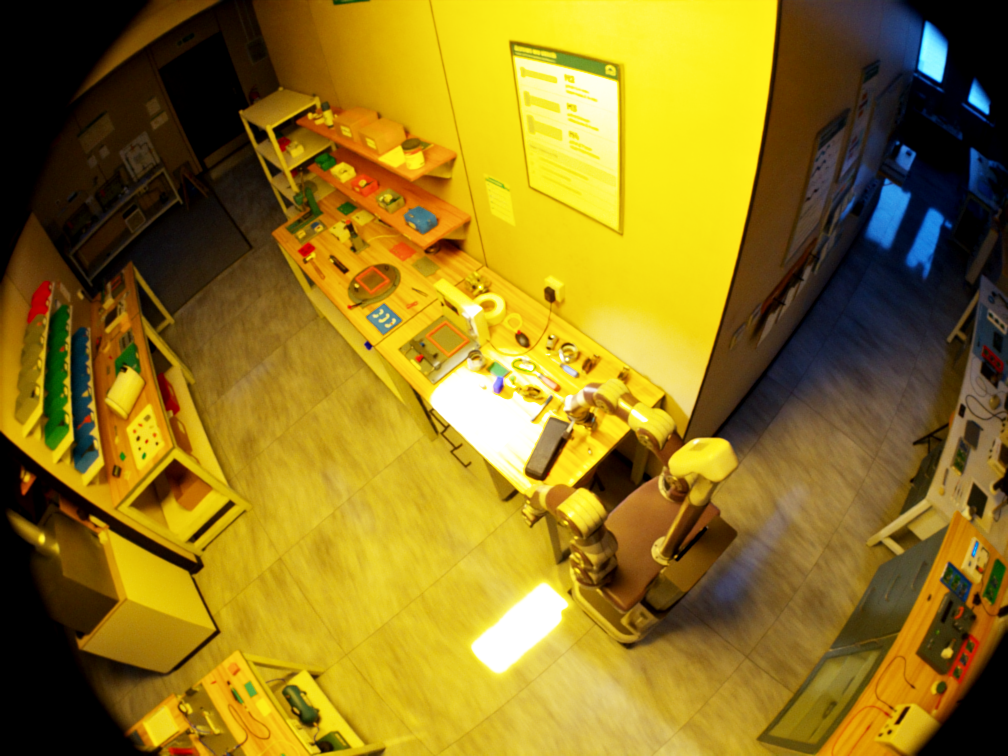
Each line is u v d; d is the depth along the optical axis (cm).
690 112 102.7
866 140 182.6
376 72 194.2
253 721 138.4
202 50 455.8
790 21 69.4
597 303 195.4
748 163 100.6
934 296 322.1
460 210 228.7
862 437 264.8
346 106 244.0
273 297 391.8
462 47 142.8
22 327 161.4
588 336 218.4
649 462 254.0
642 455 237.5
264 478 293.5
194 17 404.1
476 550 258.1
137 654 177.9
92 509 170.4
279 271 411.3
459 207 228.8
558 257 194.5
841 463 258.0
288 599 246.4
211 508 254.6
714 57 85.7
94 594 141.4
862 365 294.0
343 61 208.2
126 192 472.3
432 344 220.7
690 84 96.3
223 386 342.3
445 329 224.7
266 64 554.8
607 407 141.0
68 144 364.9
